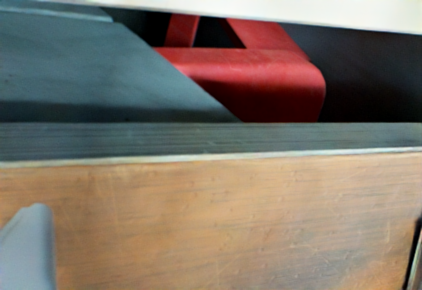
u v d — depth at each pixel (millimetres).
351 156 389
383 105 922
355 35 941
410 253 474
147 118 395
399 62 906
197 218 338
